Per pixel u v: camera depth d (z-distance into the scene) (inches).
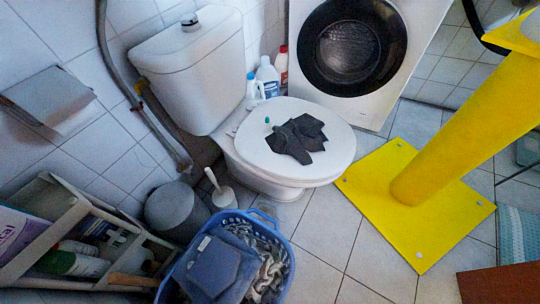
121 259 24.59
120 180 28.44
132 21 22.44
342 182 41.31
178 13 26.57
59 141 20.87
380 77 37.82
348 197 39.45
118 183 28.35
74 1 18.04
